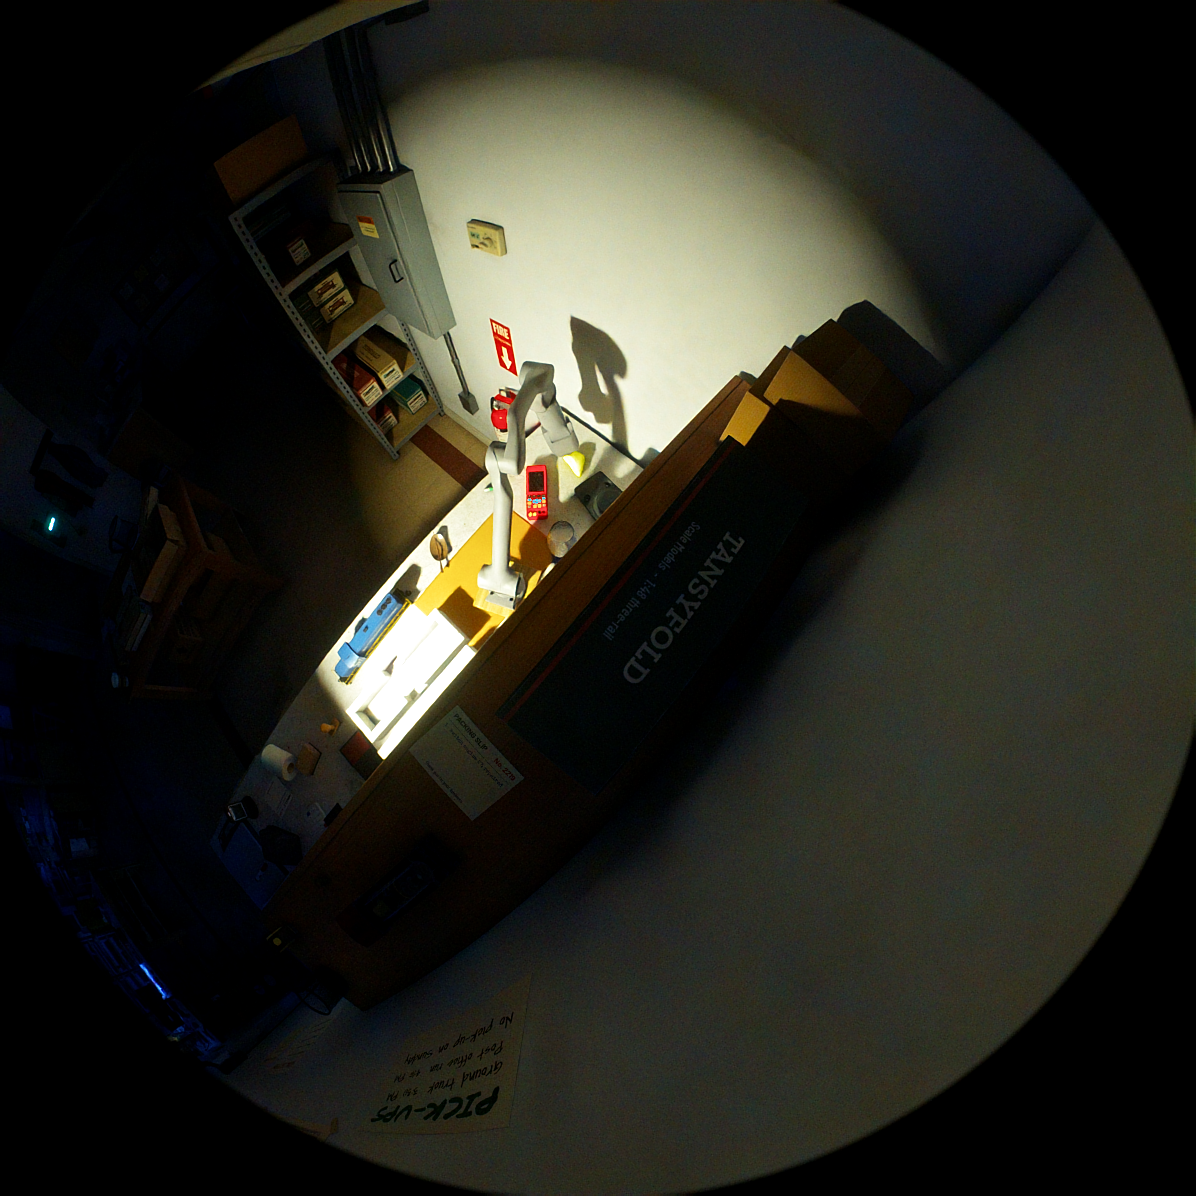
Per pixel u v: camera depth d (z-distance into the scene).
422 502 2.160
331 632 1.960
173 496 1.298
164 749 1.630
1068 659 0.076
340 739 1.010
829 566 0.478
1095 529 0.075
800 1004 0.077
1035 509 0.136
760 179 0.317
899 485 0.398
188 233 1.307
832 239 0.334
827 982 0.080
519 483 1.223
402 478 2.194
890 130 0.116
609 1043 0.117
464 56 0.207
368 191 0.620
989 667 0.132
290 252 0.829
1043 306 0.129
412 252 0.863
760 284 0.490
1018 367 0.187
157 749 1.616
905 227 0.234
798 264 0.410
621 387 1.005
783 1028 0.069
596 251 0.638
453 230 0.791
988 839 0.071
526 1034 0.158
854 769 0.191
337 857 0.447
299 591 2.007
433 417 2.303
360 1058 0.158
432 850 0.439
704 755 0.416
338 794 0.965
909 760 0.152
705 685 0.540
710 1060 0.071
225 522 1.891
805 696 0.317
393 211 0.686
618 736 0.378
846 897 0.118
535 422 1.570
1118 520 0.055
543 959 0.269
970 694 0.136
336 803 0.956
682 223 0.471
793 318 0.502
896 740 0.173
